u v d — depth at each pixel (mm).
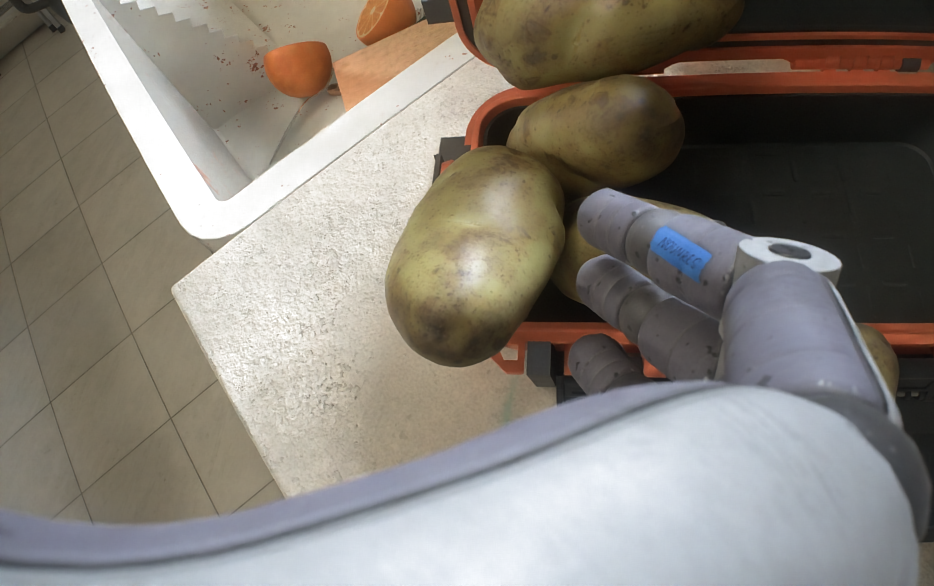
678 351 113
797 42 232
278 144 789
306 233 311
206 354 290
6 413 1380
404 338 160
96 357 1396
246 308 297
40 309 1514
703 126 266
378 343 273
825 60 236
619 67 199
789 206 255
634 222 116
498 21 203
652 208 118
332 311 286
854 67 235
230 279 308
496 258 159
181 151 393
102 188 1679
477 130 260
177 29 701
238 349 287
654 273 109
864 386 51
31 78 2097
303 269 301
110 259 1537
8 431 1354
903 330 184
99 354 1398
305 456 255
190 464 1215
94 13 519
